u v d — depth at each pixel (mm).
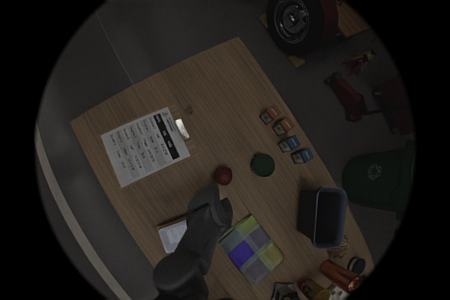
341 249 637
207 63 692
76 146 1312
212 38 1677
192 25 1661
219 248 599
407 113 1598
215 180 590
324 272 616
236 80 704
